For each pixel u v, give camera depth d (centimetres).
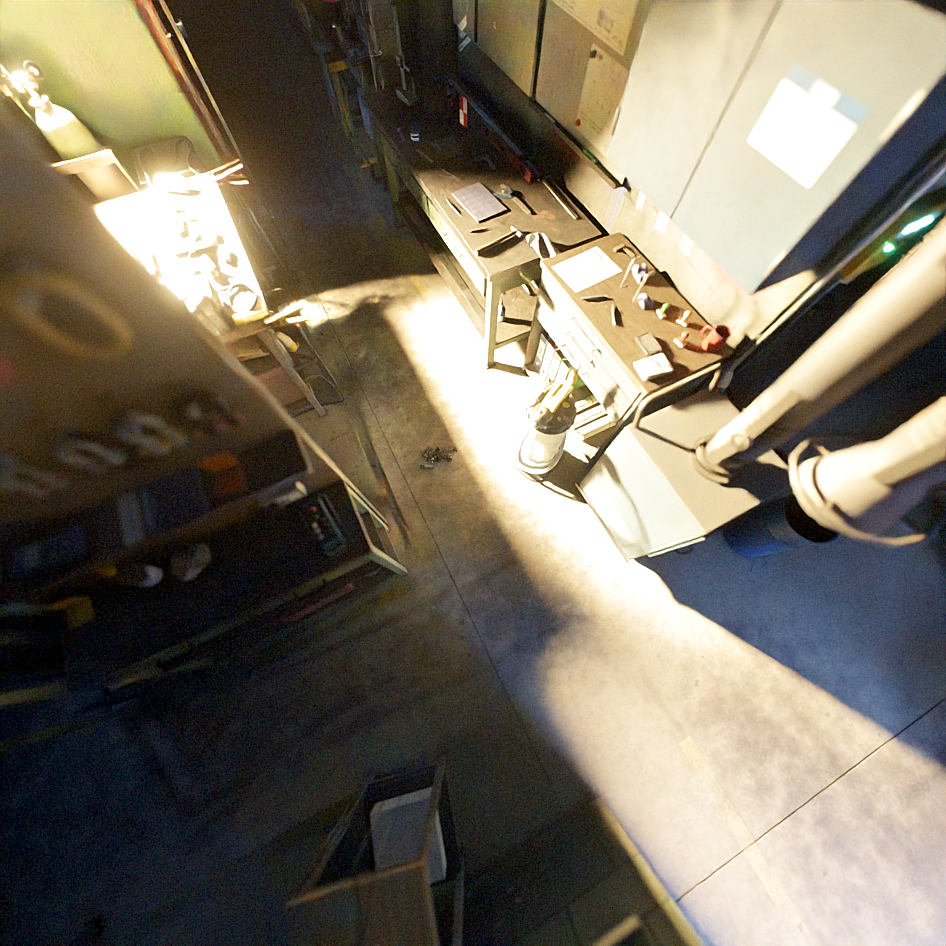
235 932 161.6
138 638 123.6
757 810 177.1
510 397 261.3
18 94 200.1
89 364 64.9
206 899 165.5
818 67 86.4
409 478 239.0
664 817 176.1
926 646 203.1
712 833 173.9
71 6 186.0
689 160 120.9
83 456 80.7
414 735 188.0
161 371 72.2
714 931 161.8
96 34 195.7
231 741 187.0
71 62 199.6
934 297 72.5
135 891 166.4
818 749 185.9
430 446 247.3
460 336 281.1
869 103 81.8
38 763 183.7
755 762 184.0
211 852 171.3
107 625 125.1
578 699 193.8
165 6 201.8
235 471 99.5
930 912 164.0
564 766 183.3
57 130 187.2
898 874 168.7
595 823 162.9
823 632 205.7
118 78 211.0
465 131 233.0
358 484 237.4
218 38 445.5
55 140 189.9
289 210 332.9
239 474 99.2
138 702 189.8
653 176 134.4
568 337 193.7
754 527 201.8
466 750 185.7
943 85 74.8
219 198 209.5
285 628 191.5
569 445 247.6
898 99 78.1
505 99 230.4
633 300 163.2
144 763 183.7
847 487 99.4
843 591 213.6
